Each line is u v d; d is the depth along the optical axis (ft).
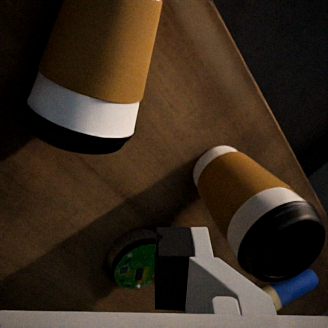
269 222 1.083
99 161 1.219
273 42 5.040
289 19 4.965
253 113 1.342
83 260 1.381
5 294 1.330
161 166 1.310
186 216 1.456
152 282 1.557
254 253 1.093
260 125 1.378
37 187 1.186
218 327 0.309
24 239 1.255
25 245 1.267
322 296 2.061
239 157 1.278
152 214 1.394
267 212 1.090
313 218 1.101
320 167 5.912
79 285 1.429
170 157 1.306
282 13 4.891
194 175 1.347
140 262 1.381
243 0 4.630
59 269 1.362
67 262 1.360
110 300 1.521
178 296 0.445
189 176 1.372
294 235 1.113
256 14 4.773
